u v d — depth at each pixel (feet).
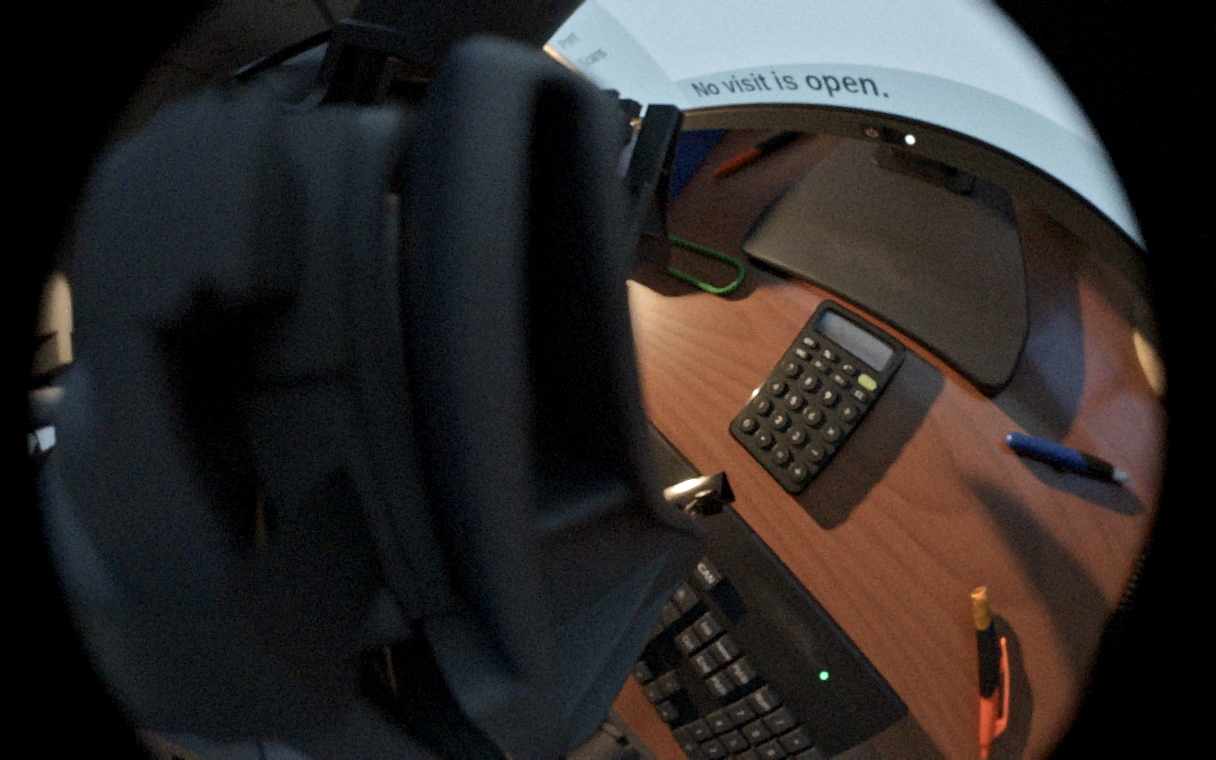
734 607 0.552
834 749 0.278
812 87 0.295
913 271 0.432
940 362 0.409
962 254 0.338
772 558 0.527
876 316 0.507
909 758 0.170
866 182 0.513
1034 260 0.200
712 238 0.913
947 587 0.303
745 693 0.465
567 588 0.172
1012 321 0.255
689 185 1.045
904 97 0.174
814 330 0.612
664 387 0.920
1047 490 0.178
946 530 0.342
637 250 0.628
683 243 0.974
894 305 0.465
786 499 0.604
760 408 0.669
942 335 0.382
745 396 0.734
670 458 0.759
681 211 1.043
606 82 0.638
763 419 0.662
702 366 0.844
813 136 0.674
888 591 0.392
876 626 0.382
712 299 0.867
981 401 0.331
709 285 0.885
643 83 0.570
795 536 0.567
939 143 0.188
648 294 1.062
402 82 0.205
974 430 0.337
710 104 0.520
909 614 0.342
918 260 0.422
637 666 0.655
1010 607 0.175
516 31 0.169
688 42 0.356
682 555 0.280
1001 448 0.283
